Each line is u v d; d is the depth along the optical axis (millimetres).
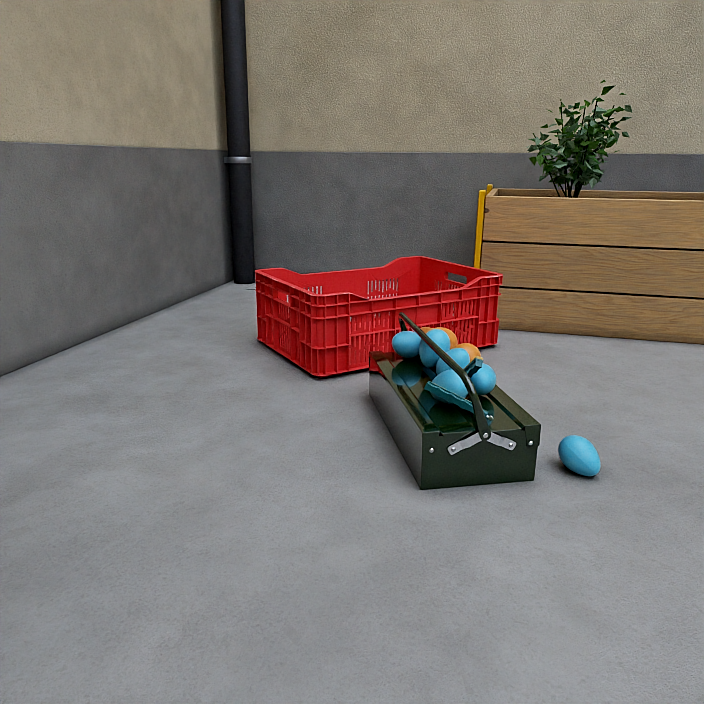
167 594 743
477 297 1660
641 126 2282
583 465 1011
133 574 778
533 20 2274
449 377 1034
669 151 2282
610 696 607
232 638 676
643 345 1780
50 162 1575
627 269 1787
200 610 717
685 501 959
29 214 1521
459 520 902
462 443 965
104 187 1790
